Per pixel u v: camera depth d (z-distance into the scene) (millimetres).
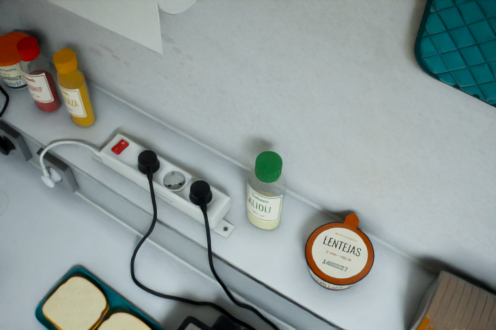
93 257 1057
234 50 795
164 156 1028
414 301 874
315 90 759
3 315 978
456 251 834
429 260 894
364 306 869
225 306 1009
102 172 1004
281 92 804
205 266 1007
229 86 866
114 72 1041
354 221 898
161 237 1030
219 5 742
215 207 921
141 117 1080
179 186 961
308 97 778
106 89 1111
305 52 716
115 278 1034
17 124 1065
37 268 1038
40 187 1145
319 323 898
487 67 532
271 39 734
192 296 1018
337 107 758
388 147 756
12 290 1009
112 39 960
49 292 1011
